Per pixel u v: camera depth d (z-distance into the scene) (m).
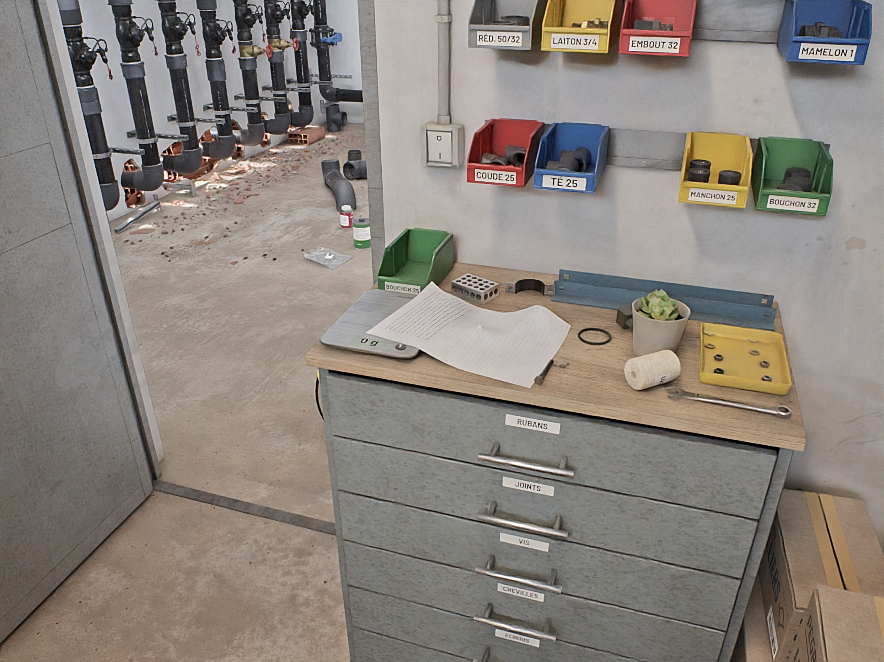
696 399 1.024
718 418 0.987
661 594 1.168
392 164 1.436
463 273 1.434
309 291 3.475
